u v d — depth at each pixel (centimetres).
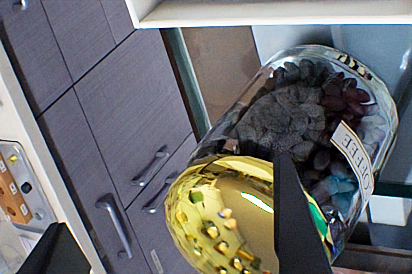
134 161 143.0
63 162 125.7
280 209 13.5
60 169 125.2
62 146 125.3
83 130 129.7
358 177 27.8
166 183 152.7
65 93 125.1
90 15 129.0
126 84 139.3
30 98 117.9
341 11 24.8
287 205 13.6
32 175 117.3
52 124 122.8
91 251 127.7
